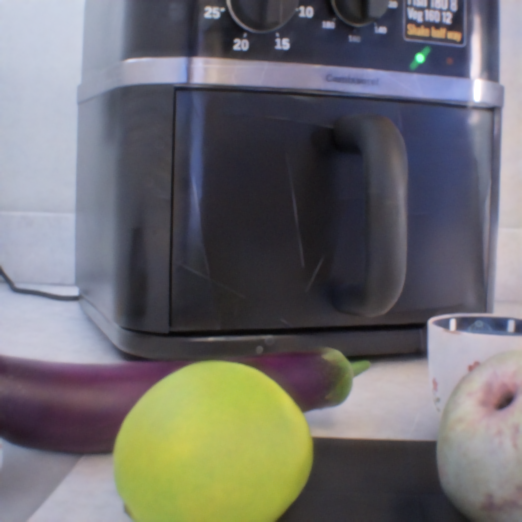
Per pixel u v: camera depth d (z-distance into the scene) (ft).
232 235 1.963
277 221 1.992
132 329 2.034
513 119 3.211
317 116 1.997
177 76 1.908
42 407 1.302
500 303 3.203
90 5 2.477
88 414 1.333
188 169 1.930
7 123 3.377
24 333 2.397
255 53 1.944
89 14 2.490
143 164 1.956
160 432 0.999
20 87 3.359
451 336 1.431
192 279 1.953
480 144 2.142
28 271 3.374
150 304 1.976
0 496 1.195
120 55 2.027
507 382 1.088
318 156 2.007
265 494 0.993
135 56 1.965
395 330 2.129
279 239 1.998
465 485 1.065
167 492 0.977
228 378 1.035
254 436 0.991
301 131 1.989
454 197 2.127
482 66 2.136
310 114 1.991
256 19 1.870
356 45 2.017
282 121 1.972
